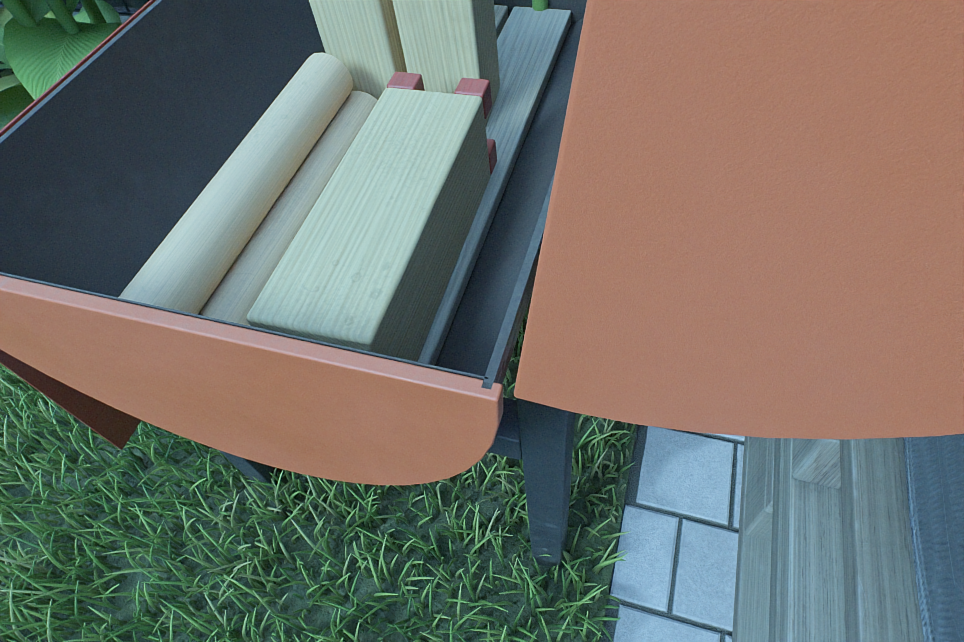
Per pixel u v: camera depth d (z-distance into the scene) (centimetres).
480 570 62.8
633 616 59.4
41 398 77.3
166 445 72.6
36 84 86.3
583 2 58.2
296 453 35.4
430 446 28.3
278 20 53.7
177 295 33.3
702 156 11.7
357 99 46.8
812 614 43.5
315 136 43.0
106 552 65.6
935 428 16.4
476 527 61.3
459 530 61.4
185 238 34.7
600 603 60.1
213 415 34.1
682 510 64.9
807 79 9.9
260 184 38.4
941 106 9.7
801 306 14.1
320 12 44.8
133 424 51.3
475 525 62.7
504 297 36.1
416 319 35.2
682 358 17.1
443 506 67.0
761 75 10.1
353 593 62.4
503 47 56.1
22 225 36.3
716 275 14.1
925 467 30.7
